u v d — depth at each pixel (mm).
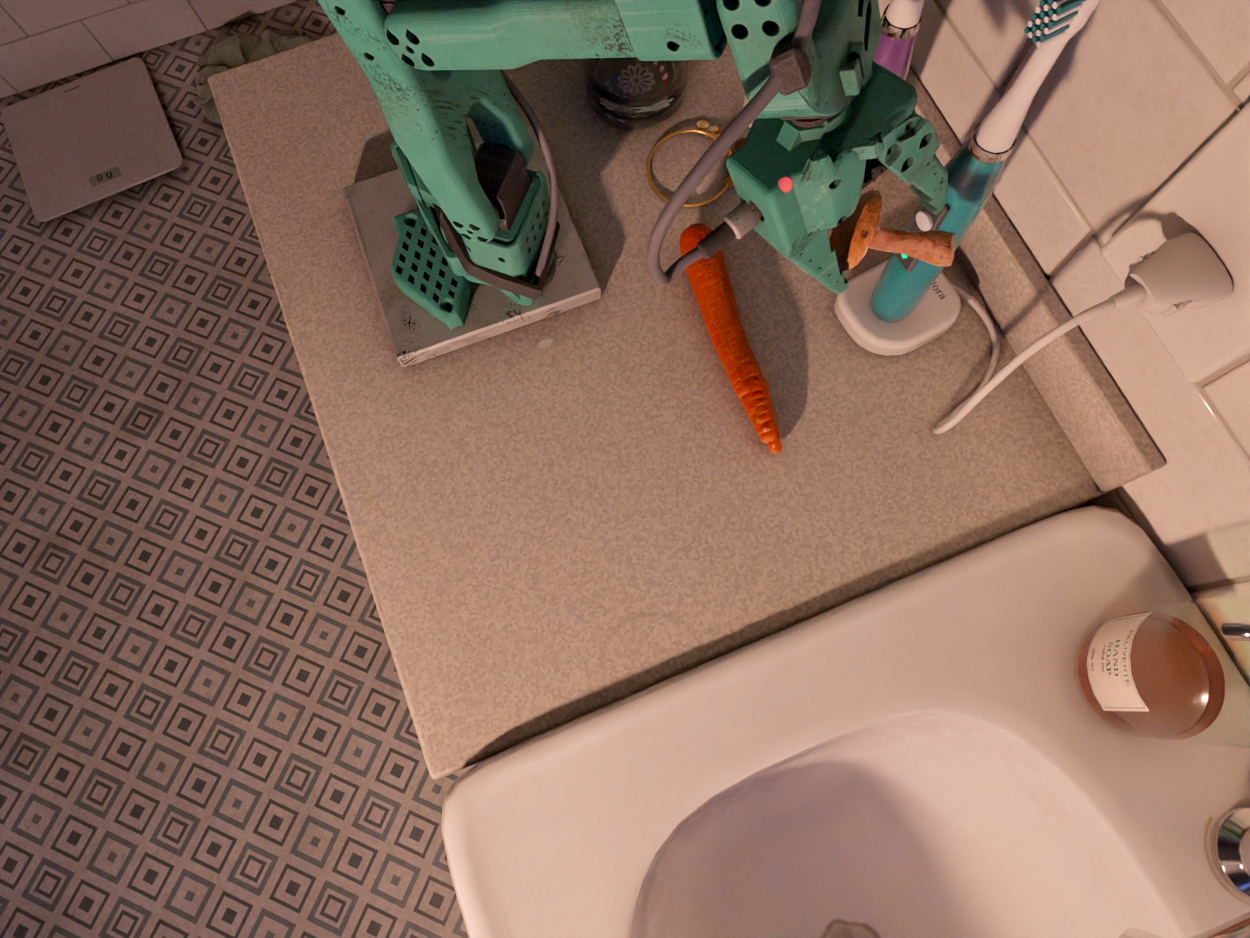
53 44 1574
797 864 557
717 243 315
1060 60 411
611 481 502
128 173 1544
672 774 448
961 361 520
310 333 538
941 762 543
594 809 443
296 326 540
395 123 341
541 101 588
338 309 542
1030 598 470
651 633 475
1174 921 424
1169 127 367
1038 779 472
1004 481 496
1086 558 476
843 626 463
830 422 510
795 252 320
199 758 1254
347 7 290
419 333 519
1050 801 477
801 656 462
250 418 1417
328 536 1351
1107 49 382
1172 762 443
